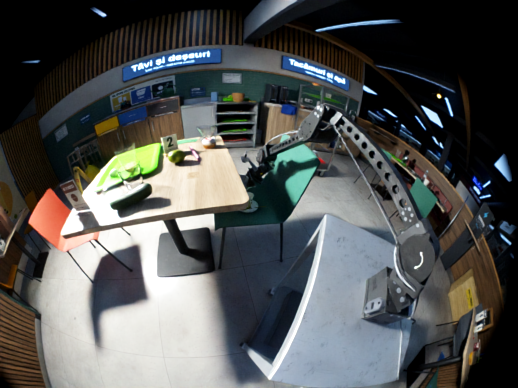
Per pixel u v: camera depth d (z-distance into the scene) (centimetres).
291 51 109.6
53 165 170.8
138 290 94.3
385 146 195.1
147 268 106.1
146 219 39.3
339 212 149.3
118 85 118.7
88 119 145.5
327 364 15.8
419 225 11.6
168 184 48.1
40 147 100.4
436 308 53.1
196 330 80.7
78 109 111.2
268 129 231.5
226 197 43.4
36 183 125.9
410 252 13.0
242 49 113.8
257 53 122.9
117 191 47.3
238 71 159.4
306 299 24.7
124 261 108.4
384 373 9.7
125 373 51.0
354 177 210.2
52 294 72.4
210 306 91.3
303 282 101.7
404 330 15.2
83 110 121.1
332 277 26.6
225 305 92.1
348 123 21.0
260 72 163.0
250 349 46.7
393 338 15.1
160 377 55.7
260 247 120.5
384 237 127.9
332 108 22.3
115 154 195.5
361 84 144.0
